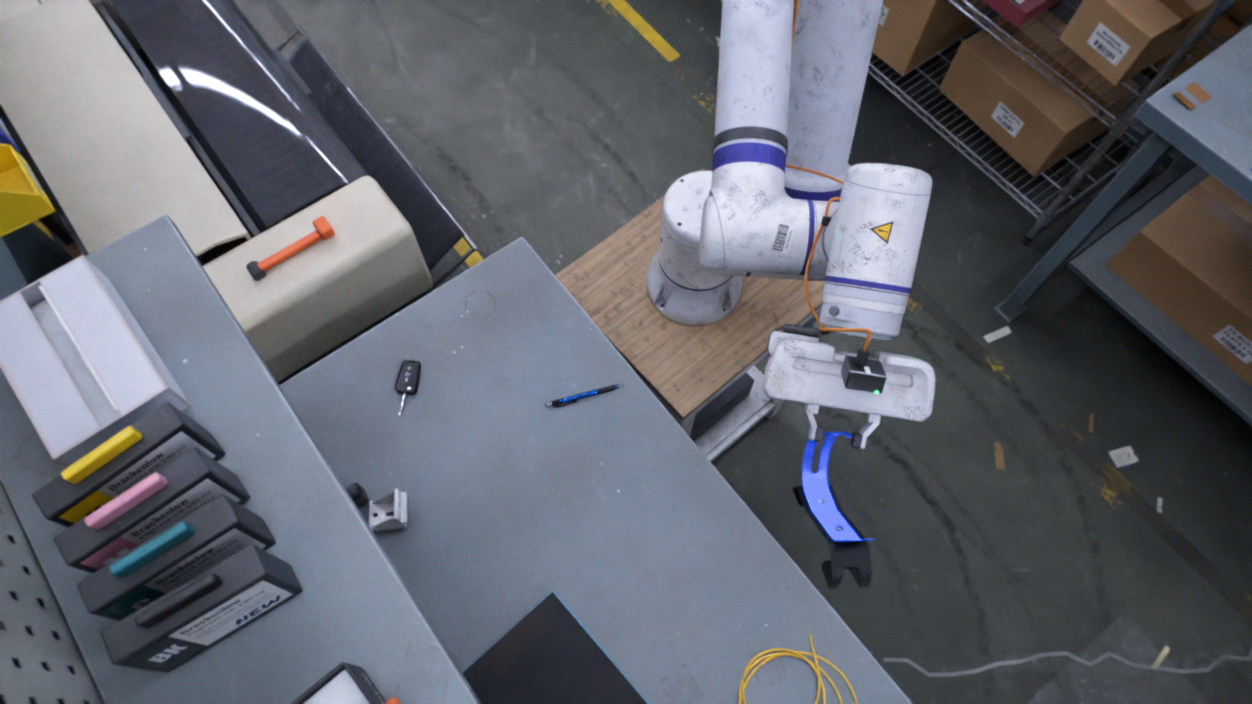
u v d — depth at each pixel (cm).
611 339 168.9
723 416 222.8
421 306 152.1
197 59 173.0
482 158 277.3
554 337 149.3
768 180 108.0
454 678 78.8
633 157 277.1
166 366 92.3
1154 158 183.6
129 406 85.0
